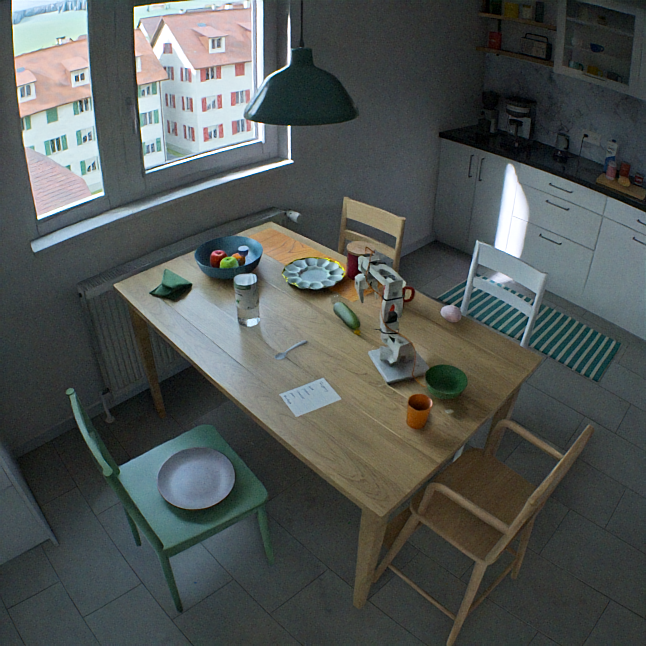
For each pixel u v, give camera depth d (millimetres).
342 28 2435
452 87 3346
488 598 1619
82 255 1997
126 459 2159
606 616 1463
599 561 1685
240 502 1499
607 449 2198
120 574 1667
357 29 2508
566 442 2259
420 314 1837
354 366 1598
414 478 1238
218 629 1521
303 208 2844
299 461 2205
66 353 2121
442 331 1753
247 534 1880
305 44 2327
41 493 1937
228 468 1585
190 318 1796
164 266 2105
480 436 2320
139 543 1780
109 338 2129
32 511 1575
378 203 3308
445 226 3813
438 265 3670
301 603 1632
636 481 2009
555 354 2817
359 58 2621
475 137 3392
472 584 1299
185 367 2693
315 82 1282
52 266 1908
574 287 3176
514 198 3270
